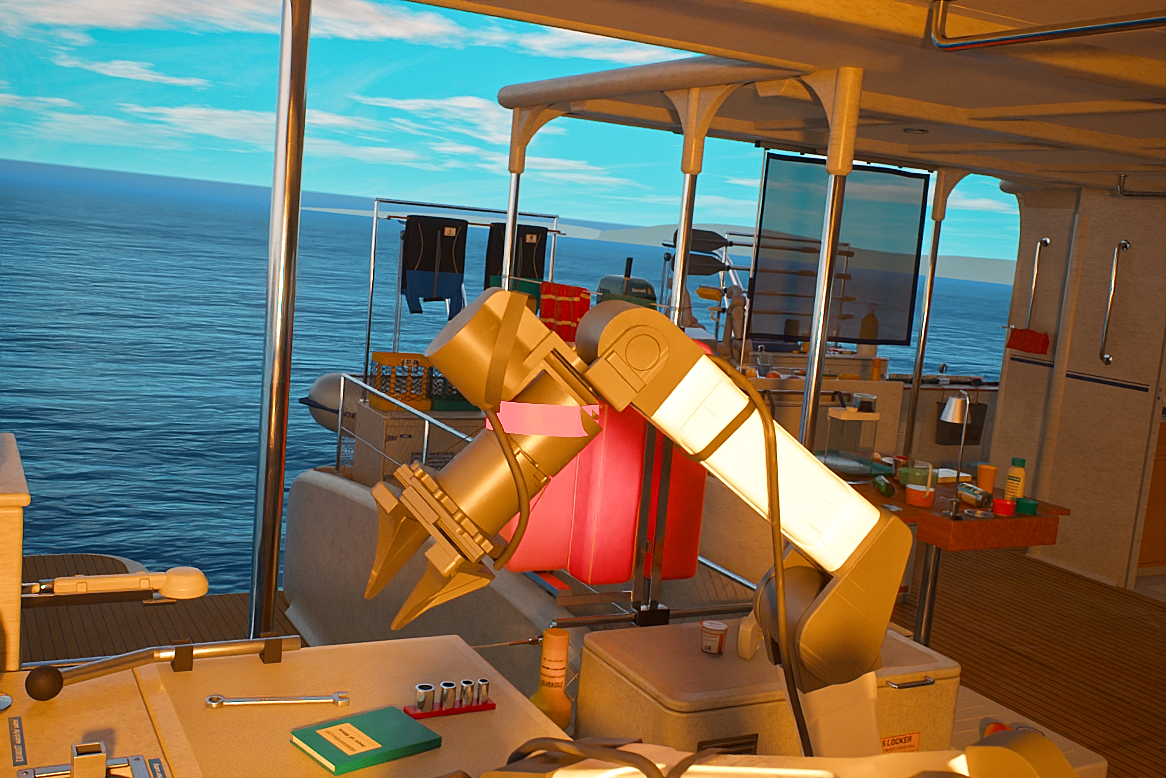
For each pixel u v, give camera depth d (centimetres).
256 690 154.7
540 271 711.5
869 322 581.1
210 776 130.7
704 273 778.6
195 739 139.3
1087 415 633.5
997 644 503.3
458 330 75.6
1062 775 43.7
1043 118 369.0
